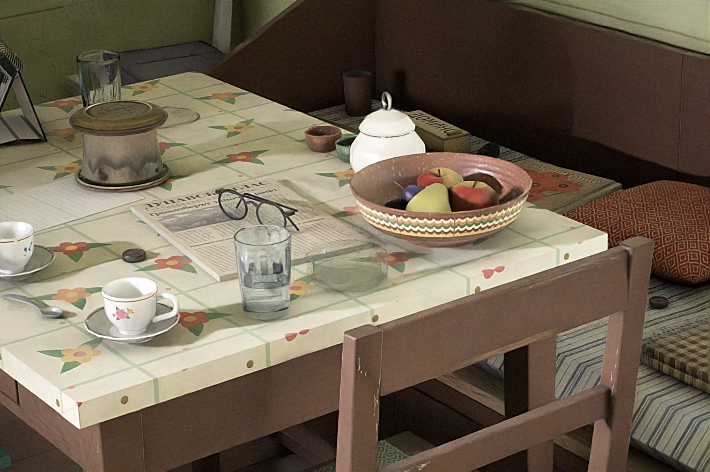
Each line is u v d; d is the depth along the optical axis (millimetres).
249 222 2294
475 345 1798
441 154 2338
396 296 2074
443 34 3681
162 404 1973
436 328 1759
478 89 3630
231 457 3295
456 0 3620
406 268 2154
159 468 1996
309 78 3810
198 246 2220
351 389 1719
